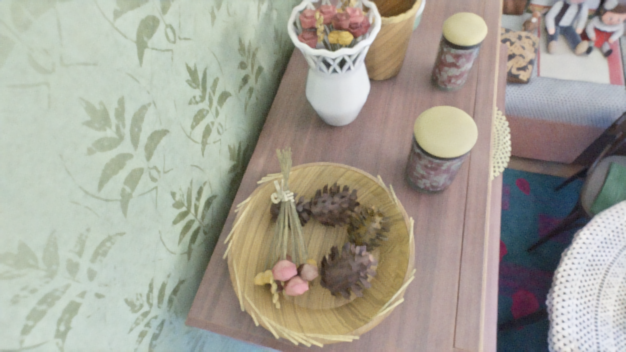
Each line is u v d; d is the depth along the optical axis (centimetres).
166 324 44.9
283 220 41.8
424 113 41.3
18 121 23.2
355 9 40.7
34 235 25.7
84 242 30.1
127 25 30.2
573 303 110.8
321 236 45.8
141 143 34.4
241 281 41.4
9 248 24.2
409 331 40.5
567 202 205.3
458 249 44.3
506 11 195.1
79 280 30.3
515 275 189.2
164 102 36.5
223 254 46.4
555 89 173.0
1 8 21.2
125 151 32.6
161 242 40.5
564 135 188.5
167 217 40.7
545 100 172.5
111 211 32.3
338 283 39.6
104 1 27.7
